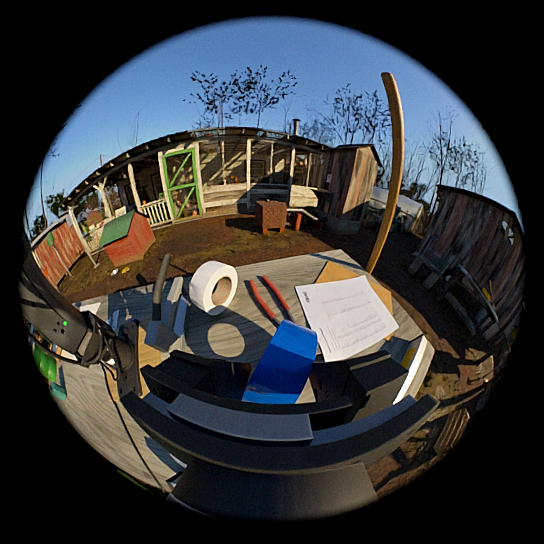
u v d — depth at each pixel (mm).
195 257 1675
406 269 1819
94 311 150
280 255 1816
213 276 205
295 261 434
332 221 2585
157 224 2663
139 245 1473
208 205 3029
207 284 194
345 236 2665
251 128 1828
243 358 193
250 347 211
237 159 4575
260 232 2410
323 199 2642
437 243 1901
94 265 1268
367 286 347
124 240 1168
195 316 248
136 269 1362
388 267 1799
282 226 2351
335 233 2597
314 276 379
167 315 167
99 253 1702
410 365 111
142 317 211
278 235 2339
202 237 2188
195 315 250
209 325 237
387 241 2953
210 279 199
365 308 282
